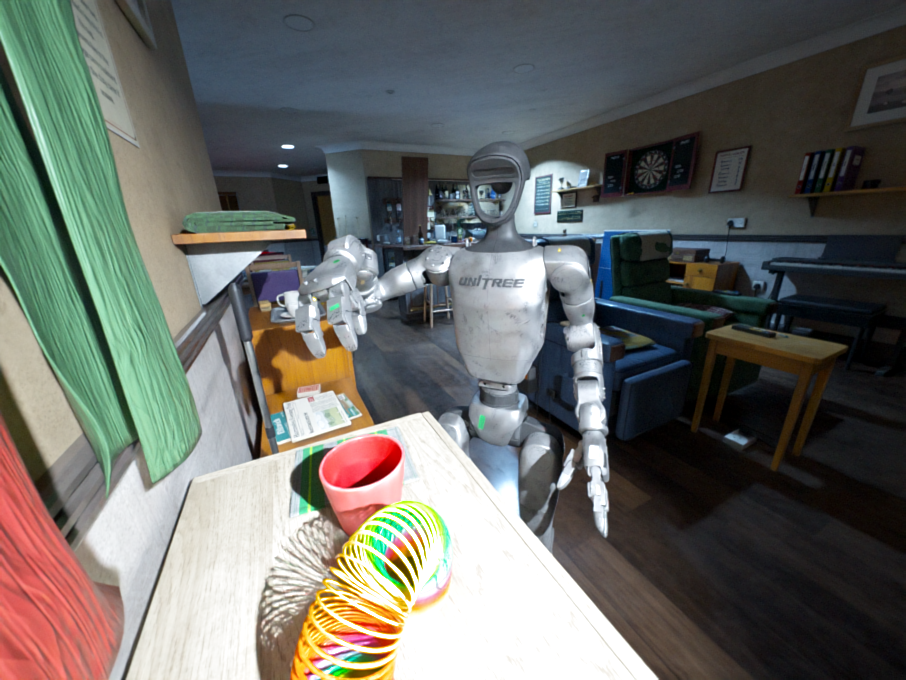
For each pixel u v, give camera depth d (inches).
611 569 46.56
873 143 100.43
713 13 90.63
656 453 69.15
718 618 40.40
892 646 37.17
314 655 10.52
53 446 12.03
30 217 11.43
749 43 107.27
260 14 83.85
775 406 84.32
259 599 14.20
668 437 74.03
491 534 16.77
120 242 11.45
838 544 48.80
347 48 101.18
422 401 93.33
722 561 47.05
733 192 132.79
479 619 13.18
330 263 20.54
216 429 32.48
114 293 10.65
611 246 98.21
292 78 119.56
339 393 55.60
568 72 123.29
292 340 56.31
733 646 37.72
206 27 88.24
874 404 83.52
